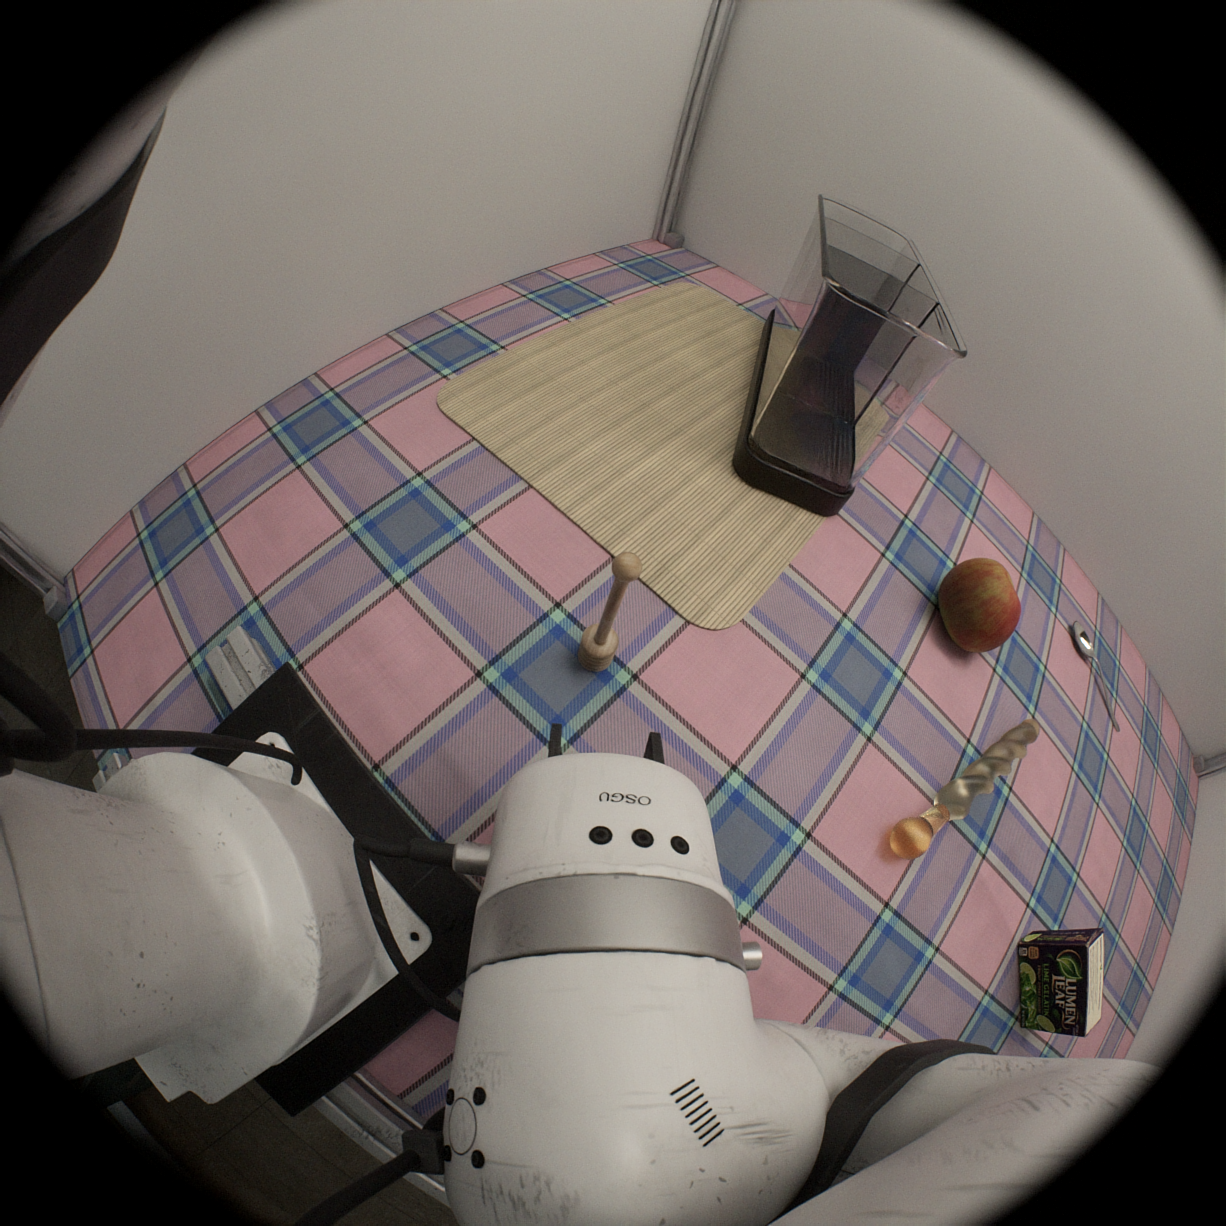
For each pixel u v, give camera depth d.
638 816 0.140
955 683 0.327
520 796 0.151
